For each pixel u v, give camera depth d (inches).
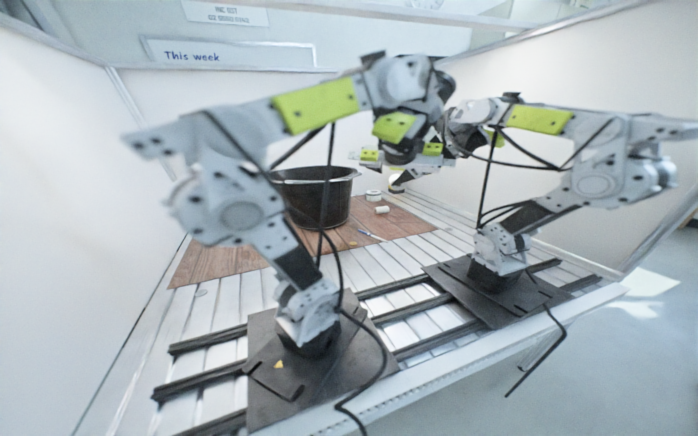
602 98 20.61
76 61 23.12
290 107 7.29
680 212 18.05
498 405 32.50
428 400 33.43
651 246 20.01
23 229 13.52
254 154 7.12
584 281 21.42
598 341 40.83
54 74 19.71
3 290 11.72
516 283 20.52
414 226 34.75
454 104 35.15
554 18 63.07
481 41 66.88
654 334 41.64
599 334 42.10
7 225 12.79
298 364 14.56
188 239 34.06
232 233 7.76
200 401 14.22
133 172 26.83
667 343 39.96
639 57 18.10
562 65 22.42
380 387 14.27
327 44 57.86
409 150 13.50
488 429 30.07
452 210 40.25
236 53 52.46
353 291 22.24
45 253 14.30
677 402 31.95
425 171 17.60
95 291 16.91
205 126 5.94
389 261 26.66
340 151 44.47
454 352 16.18
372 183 51.15
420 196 48.11
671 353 38.31
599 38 19.71
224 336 17.45
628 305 48.01
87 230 17.93
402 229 33.98
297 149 11.18
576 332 42.67
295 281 10.86
